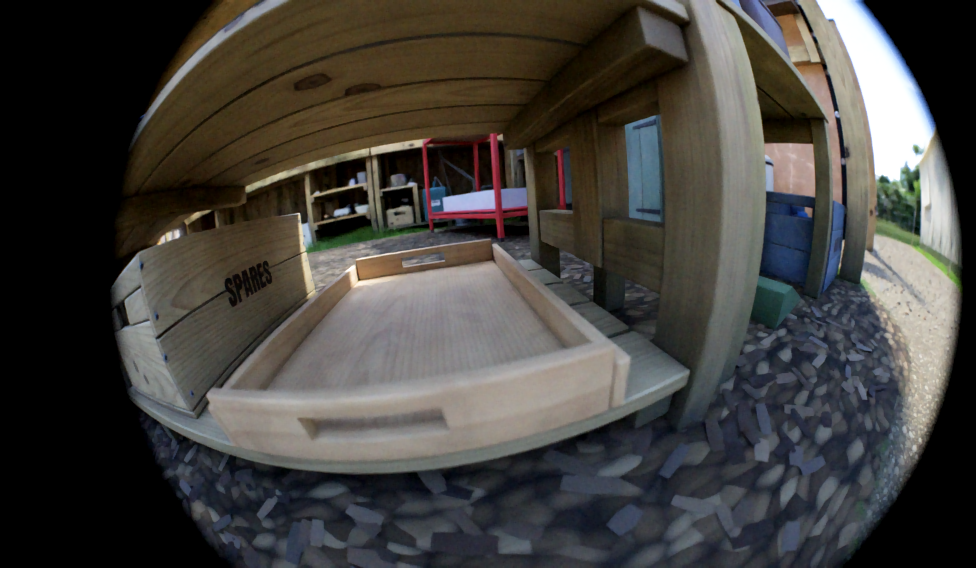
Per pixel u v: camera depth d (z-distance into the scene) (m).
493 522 0.132
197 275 0.111
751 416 0.182
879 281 0.358
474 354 0.215
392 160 2.413
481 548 0.108
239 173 0.223
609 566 0.090
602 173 0.275
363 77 0.156
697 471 0.149
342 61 0.119
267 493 0.085
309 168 1.615
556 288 0.383
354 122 0.257
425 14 0.099
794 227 0.461
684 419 0.191
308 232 1.815
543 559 0.101
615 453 0.189
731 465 0.142
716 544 0.080
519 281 0.343
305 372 0.171
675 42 0.111
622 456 0.184
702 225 0.158
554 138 0.368
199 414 0.067
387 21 0.094
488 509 0.143
